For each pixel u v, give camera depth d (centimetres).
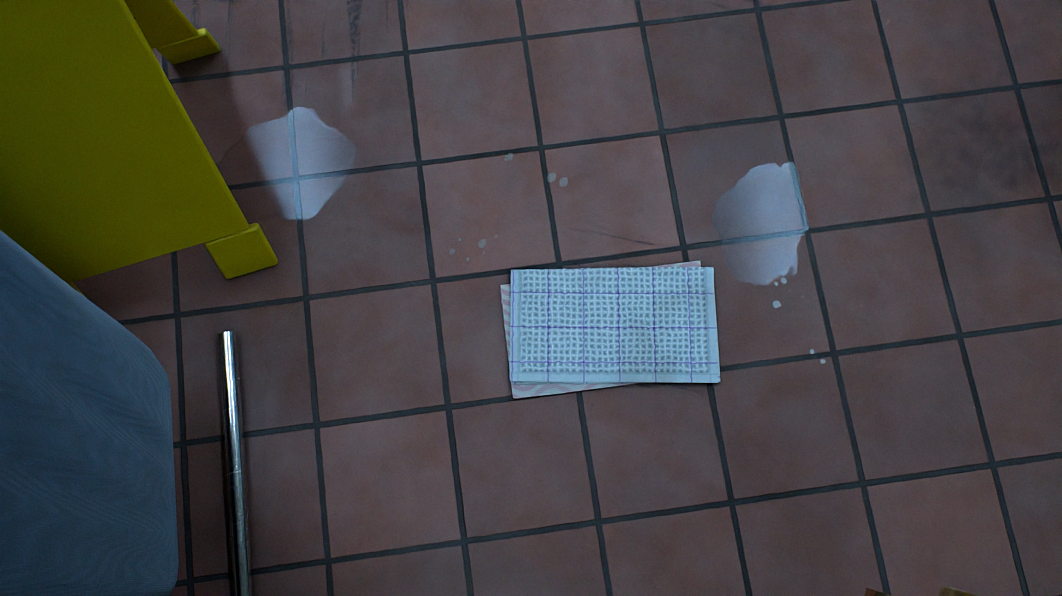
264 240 118.2
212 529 114.8
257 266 121.7
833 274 123.4
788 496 116.3
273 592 113.1
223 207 111.3
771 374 120.0
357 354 120.3
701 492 116.3
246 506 114.2
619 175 126.5
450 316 121.6
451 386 119.4
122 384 90.3
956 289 123.0
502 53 130.9
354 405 118.7
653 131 128.1
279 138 127.5
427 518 115.3
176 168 104.2
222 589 113.1
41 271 76.2
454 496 116.0
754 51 131.2
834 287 122.9
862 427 118.5
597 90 129.6
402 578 113.6
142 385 96.0
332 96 129.1
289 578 113.5
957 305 122.5
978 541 115.1
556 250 123.9
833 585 113.8
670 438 117.9
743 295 122.6
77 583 76.0
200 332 120.8
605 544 114.7
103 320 90.1
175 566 100.5
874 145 127.9
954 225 125.2
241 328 121.0
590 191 125.9
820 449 117.8
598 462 117.2
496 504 115.8
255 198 125.3
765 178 126.6
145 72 93.0
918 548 114.9
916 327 121.7
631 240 124.3
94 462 81.3
